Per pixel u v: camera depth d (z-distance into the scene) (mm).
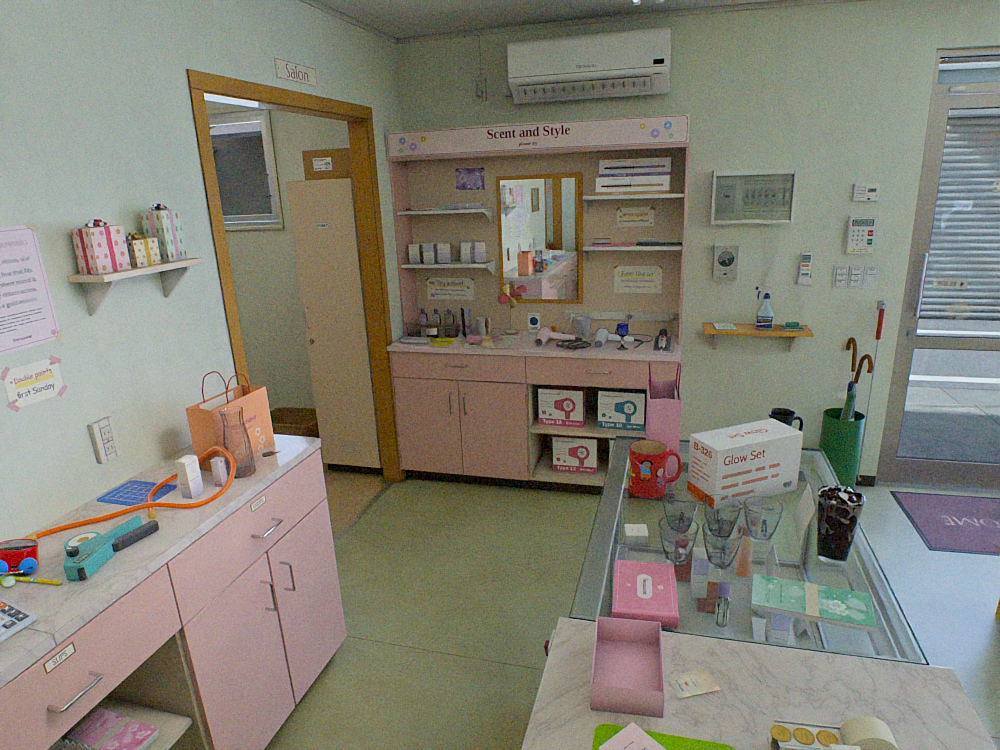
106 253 1632
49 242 1577
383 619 2564
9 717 1108
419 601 2669
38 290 1553
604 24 3141
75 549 1375
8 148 1460
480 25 3216
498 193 3513
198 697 1601
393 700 2150
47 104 1548
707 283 3389
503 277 3652
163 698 1626
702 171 3228
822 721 911
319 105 2724
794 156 3094
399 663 2320
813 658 1034
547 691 994
